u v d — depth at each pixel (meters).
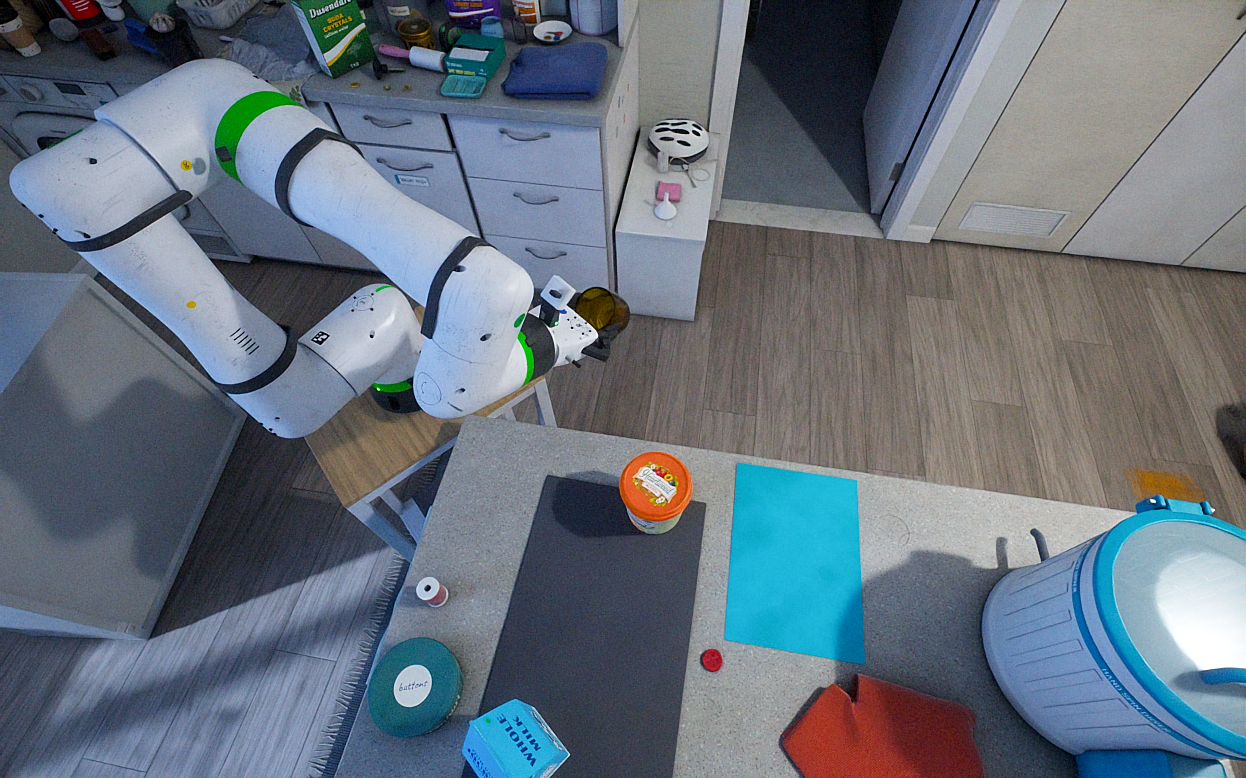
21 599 1.401
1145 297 2.435
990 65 1.974
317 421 0.981
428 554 0.987
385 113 1.777
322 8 1.622
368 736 0.846
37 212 0.642
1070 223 2.427
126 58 1.826
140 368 1.734
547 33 1.863
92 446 1.590
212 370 0.851
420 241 0.660
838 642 0.906
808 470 1.061
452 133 1.819
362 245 0.691
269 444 2.114
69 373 1.522
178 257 0.737
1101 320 2.374
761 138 3.030
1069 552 0.795
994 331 2.350
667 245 2.062
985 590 0.946
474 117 1.736
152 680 1.707
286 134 0.686
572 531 1.002
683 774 0.818
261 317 0.872
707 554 0.981
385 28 1.906
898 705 0.821
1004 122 2.126
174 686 1.698
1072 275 2.505
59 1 1.860
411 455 1.140
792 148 2.984
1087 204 2.342
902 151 2.428
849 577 0.958
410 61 1.757
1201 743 0.629
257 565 1.882
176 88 0.689
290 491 2.016
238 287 2.520
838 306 2.427
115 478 1.662
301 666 1.722
